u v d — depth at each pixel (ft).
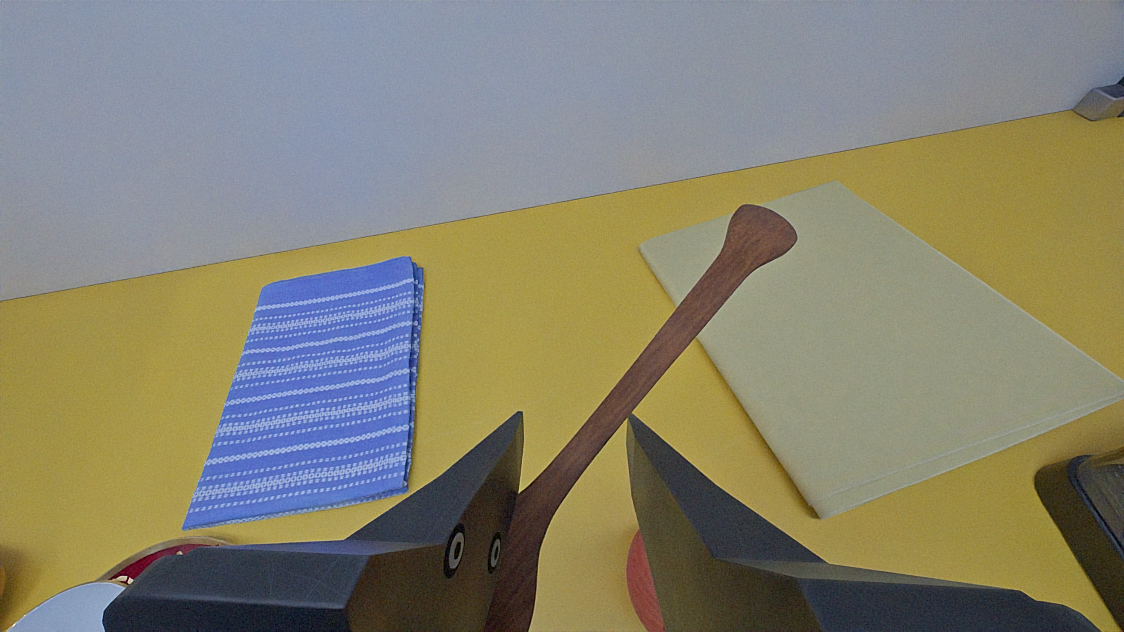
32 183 1.282
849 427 0.960
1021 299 1.221
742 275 0.424
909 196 1.499
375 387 1.201
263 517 1.038
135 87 1.129
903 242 1.246
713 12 1.207
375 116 1.283
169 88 1.142
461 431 1.139
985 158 1.577
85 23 1.012
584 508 1.000
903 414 0.957
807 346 1.099
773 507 0.966
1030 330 1.022
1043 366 0.967
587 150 1.489
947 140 1.656
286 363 1.279
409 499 0.263
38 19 0.994
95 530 1.074
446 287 1.445
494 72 1.239
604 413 0.370
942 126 1.657
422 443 1.129
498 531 0.320
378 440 1.102
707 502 0.256
